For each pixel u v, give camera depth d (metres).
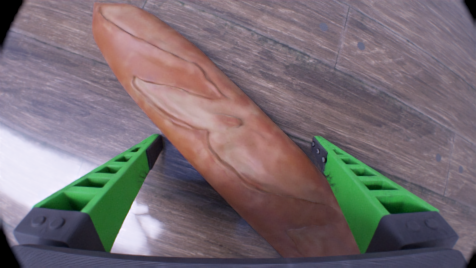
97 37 0.115
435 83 0.189
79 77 0.136
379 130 0.171
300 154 0.128
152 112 0.118
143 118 0.141
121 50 0.112
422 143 0.178
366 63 0.175
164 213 0.137
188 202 0.141
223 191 0.122
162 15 0.150
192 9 0.154
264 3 0.164
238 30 0.158
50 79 0.132
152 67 0.112
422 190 0.174
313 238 0.121
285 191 0.118
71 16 0.138
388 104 0.175
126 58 0.112
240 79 0.155
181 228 0.138
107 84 0.139
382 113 0.173
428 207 0.071
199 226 0.140
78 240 0.061
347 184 0.094
